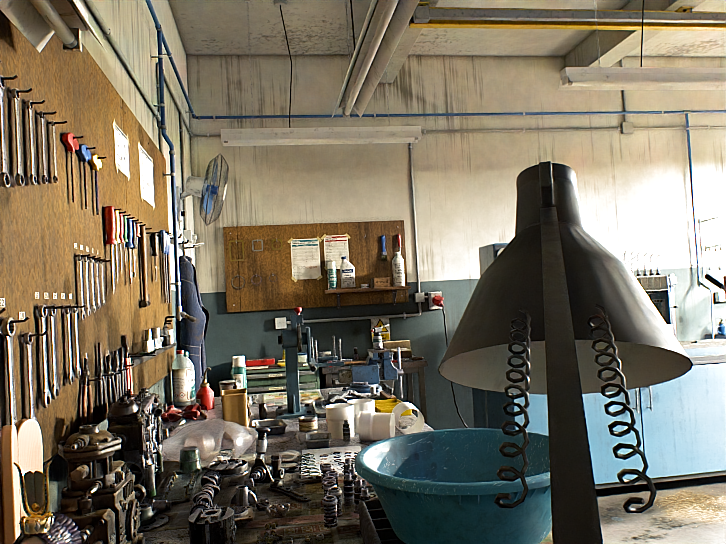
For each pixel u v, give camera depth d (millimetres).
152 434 1602
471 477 1199
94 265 1756
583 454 159
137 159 2438
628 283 379
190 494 1518
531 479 890
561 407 181
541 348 420
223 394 2263
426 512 928
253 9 3972
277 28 4268
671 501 3868
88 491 1057
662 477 4036
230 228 4582
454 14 3535
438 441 1228
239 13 4016
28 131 1304
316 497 1451
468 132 4923
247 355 4598
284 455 1867
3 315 1137
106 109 1983
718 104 5256
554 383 194
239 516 1290
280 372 4185
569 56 4983
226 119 4653
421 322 4800
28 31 1198
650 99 5166
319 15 4108
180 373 2902
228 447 2016
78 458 1077
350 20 4208
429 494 913
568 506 141
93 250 1754
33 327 1279
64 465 1476
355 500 1333
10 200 1194
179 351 2930
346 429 2011
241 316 4605
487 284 403
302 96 4744
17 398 1181
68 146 1541
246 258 4589
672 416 4045
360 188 4777
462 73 4938
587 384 469
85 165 1665
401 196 4821
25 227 1263
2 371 1118
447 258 4853
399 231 4766
